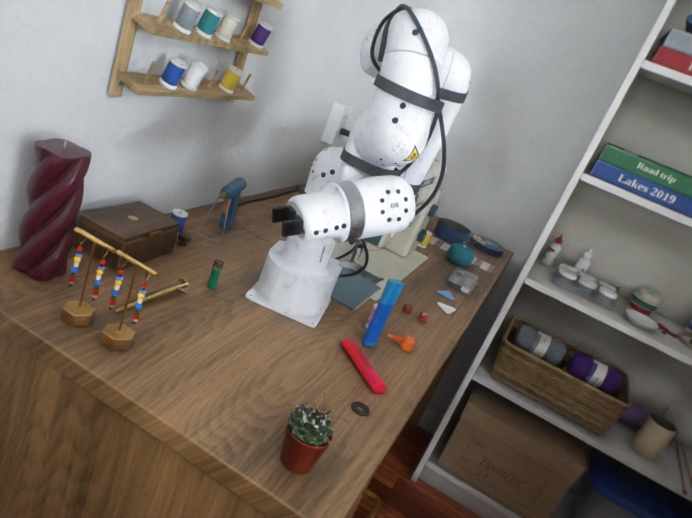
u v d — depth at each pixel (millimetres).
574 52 1740
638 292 1796
